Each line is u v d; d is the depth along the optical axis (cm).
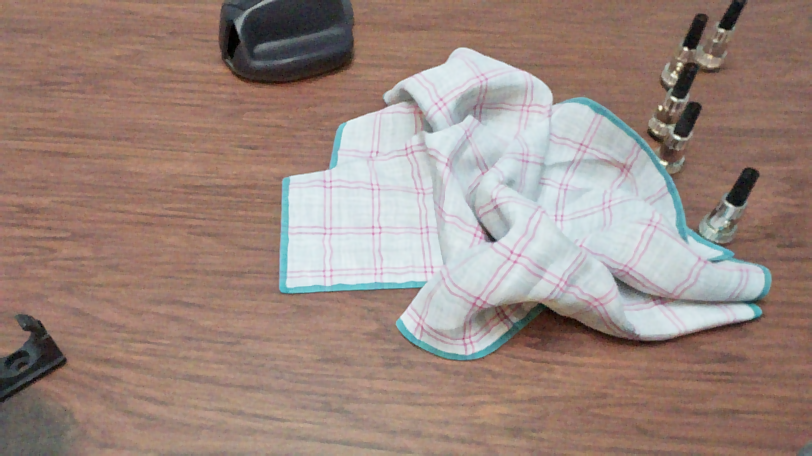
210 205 43.8
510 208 35.1
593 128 43.4
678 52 49.0
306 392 36.2
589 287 35.7
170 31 54.5
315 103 49.8
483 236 40.1
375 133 46.2
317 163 46.2
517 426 35.2
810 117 49.3
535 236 33.8
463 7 57.0
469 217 39.9
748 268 38.1
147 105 49.3
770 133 48.3
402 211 42.9
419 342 37.7
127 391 36.1
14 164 45.7
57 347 36.2
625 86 51.2
